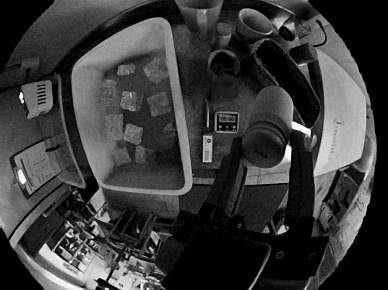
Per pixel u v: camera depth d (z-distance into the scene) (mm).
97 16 148
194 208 500
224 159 99
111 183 339
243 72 295
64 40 162
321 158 307
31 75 165
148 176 355
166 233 1552
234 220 445
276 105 82
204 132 382
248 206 451
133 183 330
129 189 317
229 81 178
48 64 219
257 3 108
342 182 773
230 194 76
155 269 1206
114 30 256
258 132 73
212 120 373
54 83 199
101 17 164
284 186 385
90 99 299
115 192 1908
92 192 1763
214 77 261
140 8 177
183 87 349
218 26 174
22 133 202
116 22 212
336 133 234
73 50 245
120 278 2015
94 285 1336
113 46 198
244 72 294
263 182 1338
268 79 231
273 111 78
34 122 279
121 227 1807
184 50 300
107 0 93
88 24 165
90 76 279
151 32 185
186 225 67
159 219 1957
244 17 163
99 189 2007
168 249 59
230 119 341
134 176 364
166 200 1718
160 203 1770
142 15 218
